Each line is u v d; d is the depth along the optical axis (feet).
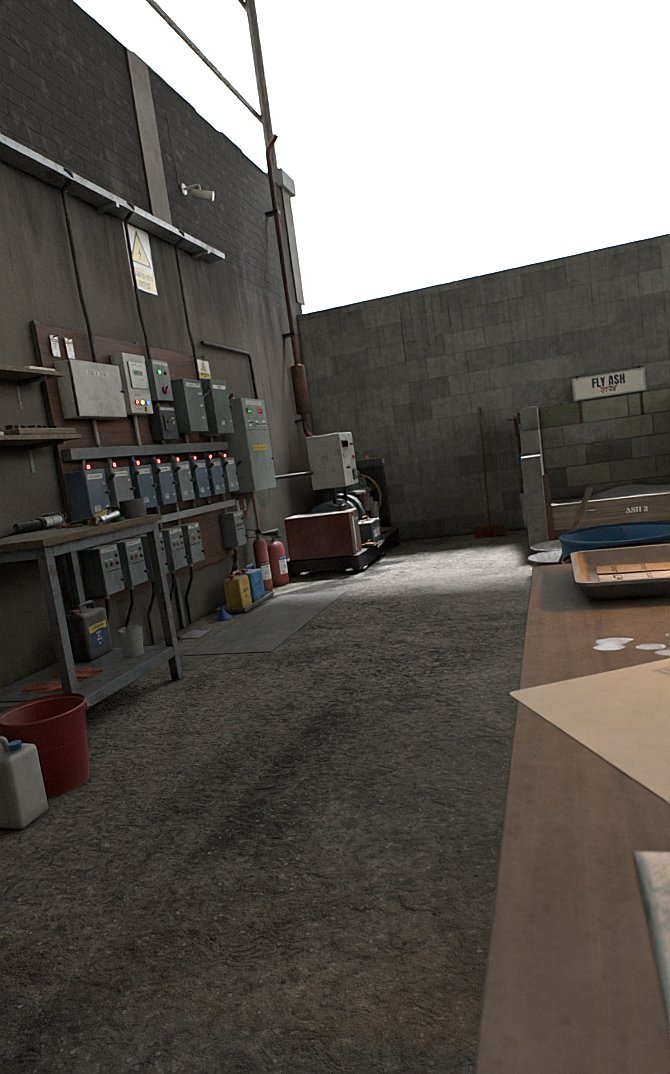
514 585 14.982
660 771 1.266
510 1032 0.760
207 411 16.550
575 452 21.932
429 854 5.567
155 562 11.204
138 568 13.058
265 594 17.837
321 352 24.592
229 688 10.603
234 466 17.424
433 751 7.432
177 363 16.031
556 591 2.776
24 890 5.858
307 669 11.017
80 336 12.735
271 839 6.124
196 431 15.756
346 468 20.418
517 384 22.685
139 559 13.117
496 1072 0.714
